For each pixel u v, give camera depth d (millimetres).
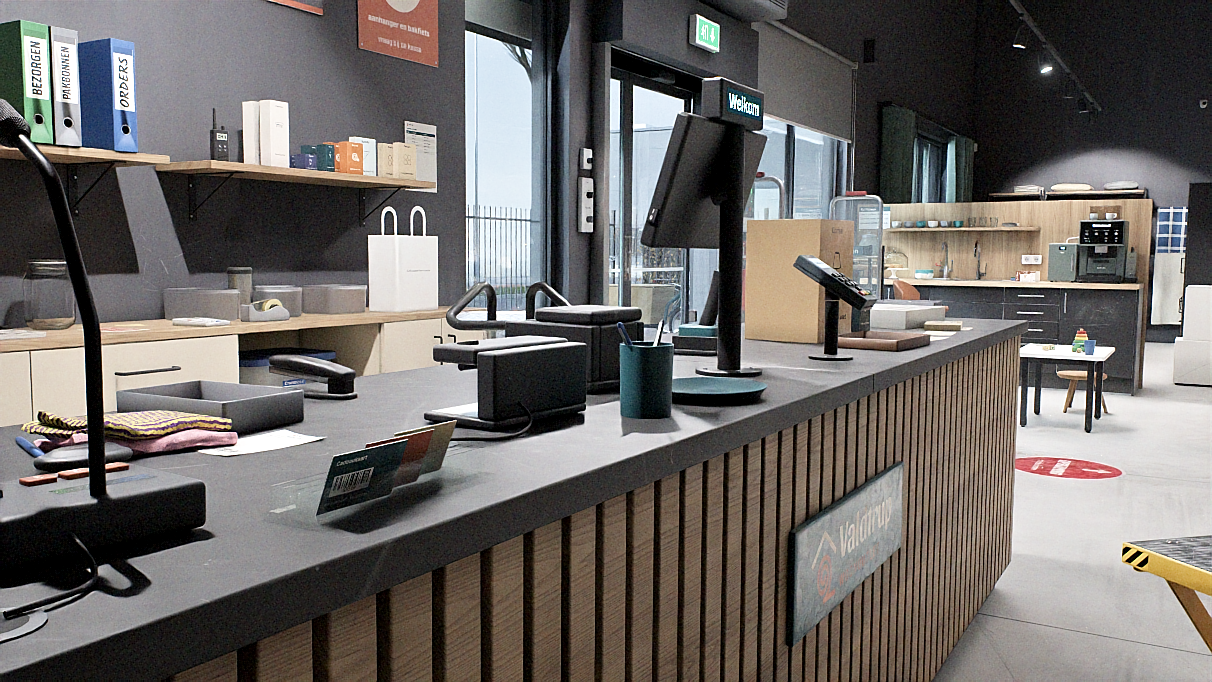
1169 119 13265
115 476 791
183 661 613
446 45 4638
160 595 638
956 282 8922
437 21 4569
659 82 7277
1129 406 7756
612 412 1379
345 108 4123
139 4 3324
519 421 1255
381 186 4105
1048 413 7379
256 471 996
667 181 1686
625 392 1337
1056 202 9037
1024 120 14151
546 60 5527
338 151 3913
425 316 3925
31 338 2673
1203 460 5726
